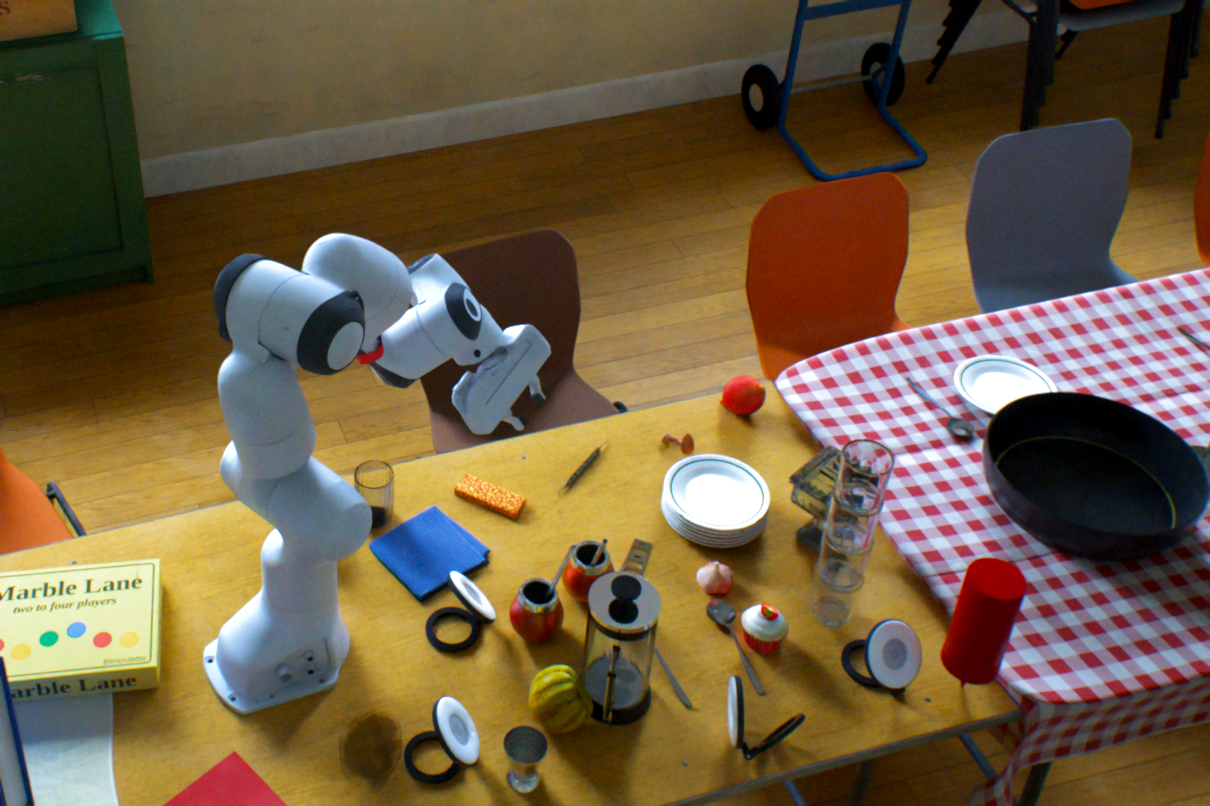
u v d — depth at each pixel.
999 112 5.019
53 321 4.206
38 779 2.308
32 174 3.993
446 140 4.856
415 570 2.595
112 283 4.316
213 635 2.504
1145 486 2.770
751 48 5.034
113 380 4.028
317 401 3.971
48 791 2.293
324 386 4.014
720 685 2.440
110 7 3.933
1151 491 2.761
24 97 3.858
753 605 2.560
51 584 2.517
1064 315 3.107
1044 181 3.603
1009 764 2.439
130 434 3.877
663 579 2.598
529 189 4.690
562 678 2.329
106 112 3.942
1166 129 4.943
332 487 2.218
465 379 2.498
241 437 2.103
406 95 4.730
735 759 2.341
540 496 2.738
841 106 5.048
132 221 4.159
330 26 4.507
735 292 4.320
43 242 4.124
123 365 4.072
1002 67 5.226
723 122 4.975
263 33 4.454
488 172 4.757
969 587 2.300
